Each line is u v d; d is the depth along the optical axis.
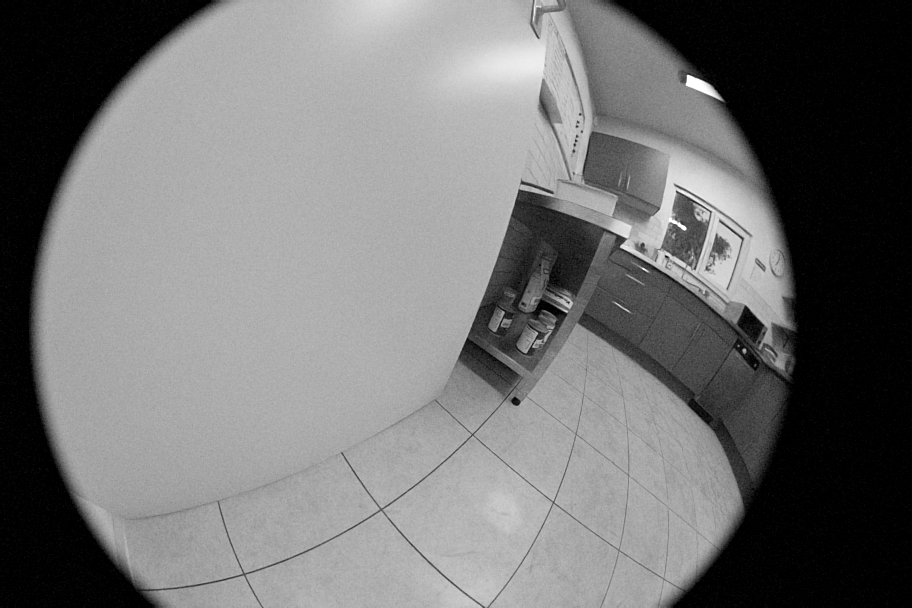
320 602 0.093
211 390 0.124
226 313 0.113
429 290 0.267
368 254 0.178
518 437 0.471
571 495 0.303
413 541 0.228
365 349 0.245
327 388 0.234
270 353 0.157
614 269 1.182
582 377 0.797
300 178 0.103
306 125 0.080
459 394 0.589
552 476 0.359
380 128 0.111
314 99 0.070
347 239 0.156
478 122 0.154
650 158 0.610
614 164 0.943
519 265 1.079
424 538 0.236
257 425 0.180
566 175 0.964
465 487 0.339
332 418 0.273
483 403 0.571
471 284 0.336
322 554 0.173
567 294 1.208
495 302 1.009
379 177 0.139
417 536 0.238
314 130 0.086
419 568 0.182
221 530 0.129
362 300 0.202
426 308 0.285
